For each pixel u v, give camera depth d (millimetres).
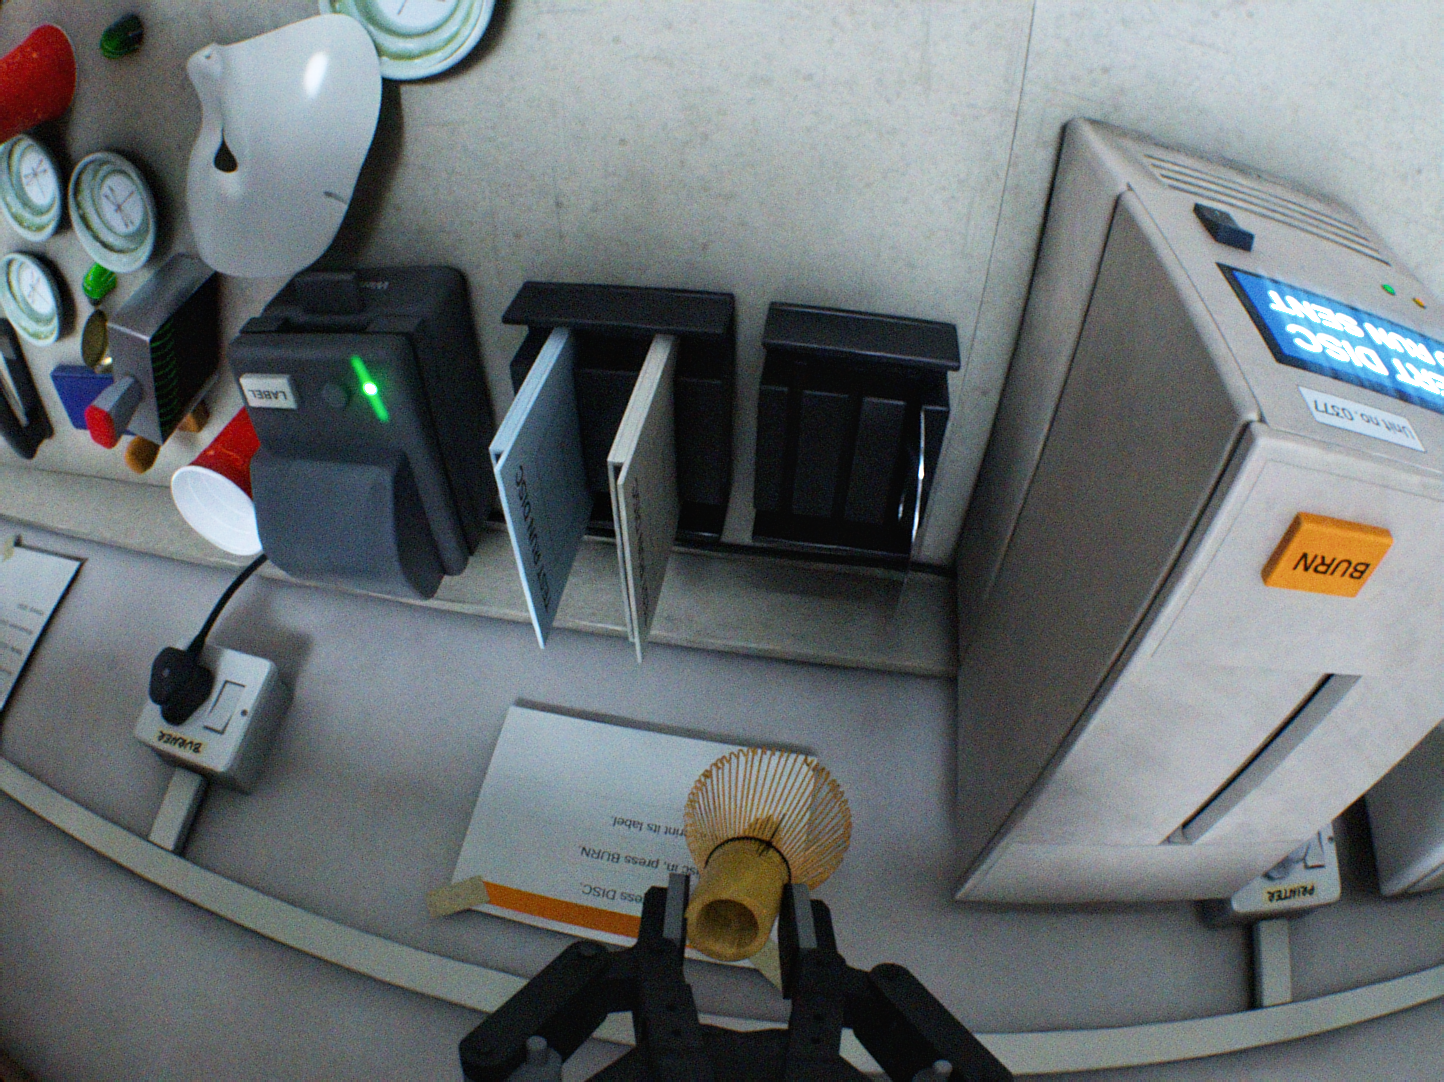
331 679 515
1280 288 203
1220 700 223
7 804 406
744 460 506
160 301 397
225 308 463
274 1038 343
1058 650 286
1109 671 234
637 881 426
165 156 373
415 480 424
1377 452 152
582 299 414
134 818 424
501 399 496
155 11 296
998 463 423
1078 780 268
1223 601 190
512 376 433
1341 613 186
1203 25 262
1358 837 425
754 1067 163
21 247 424
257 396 386
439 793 465
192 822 430
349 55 303
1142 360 227
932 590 558
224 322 472
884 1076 356
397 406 386
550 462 412
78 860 392
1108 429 256
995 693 369
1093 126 294
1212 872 329
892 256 390
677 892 235
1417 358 187
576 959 195
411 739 489
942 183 356
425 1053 353
